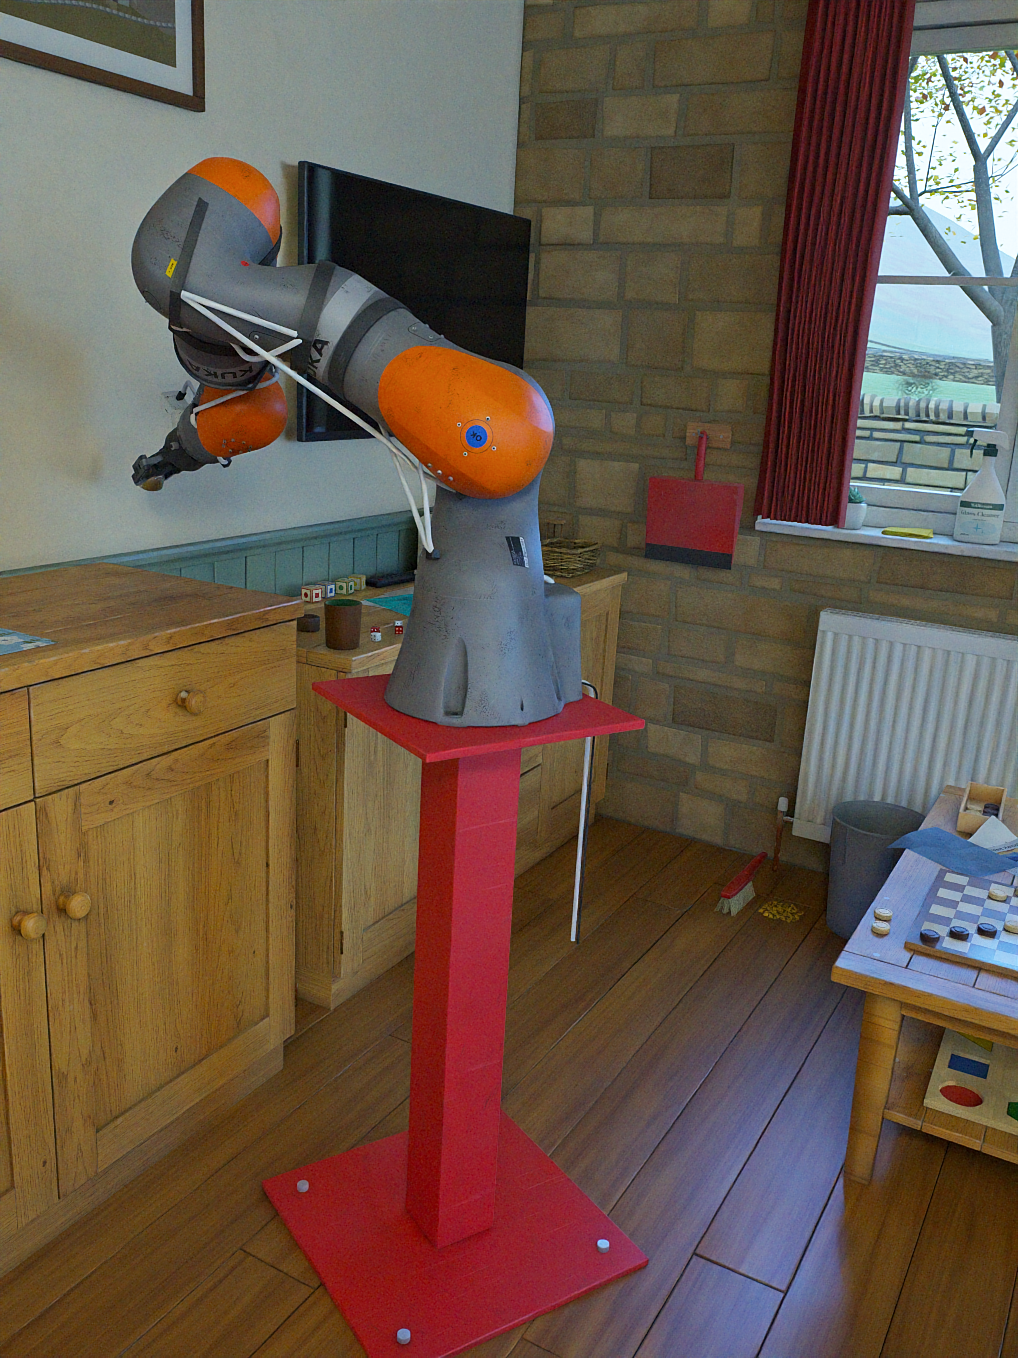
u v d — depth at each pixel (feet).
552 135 10.206
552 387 10.706
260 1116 6.729
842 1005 8.254
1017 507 9.395
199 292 4.559
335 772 7.366
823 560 9.815
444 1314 5.365
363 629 7.841
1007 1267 5.897
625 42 9.733
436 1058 5.531
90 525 7.036
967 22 8.880
